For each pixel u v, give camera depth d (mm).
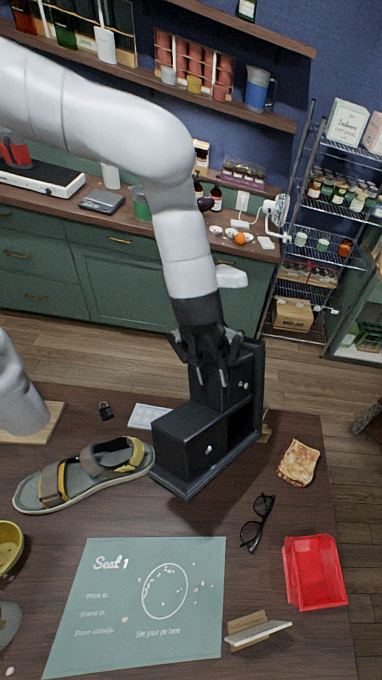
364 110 1392
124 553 634
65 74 289
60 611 563
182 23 1398
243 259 1699
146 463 724
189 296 409
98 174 1722
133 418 818
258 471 819
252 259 1699
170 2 1354
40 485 625
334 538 755
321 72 1516
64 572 596
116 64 1394
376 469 1959
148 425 815
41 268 1733
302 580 679
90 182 1662
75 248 1638
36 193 1462
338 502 1756
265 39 1296
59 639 540
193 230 376
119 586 599
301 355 2477
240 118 1648
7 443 713
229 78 1474
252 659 581
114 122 301
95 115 297
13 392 614
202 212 1645
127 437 701
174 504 718
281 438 902
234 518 730
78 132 302
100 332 2135
